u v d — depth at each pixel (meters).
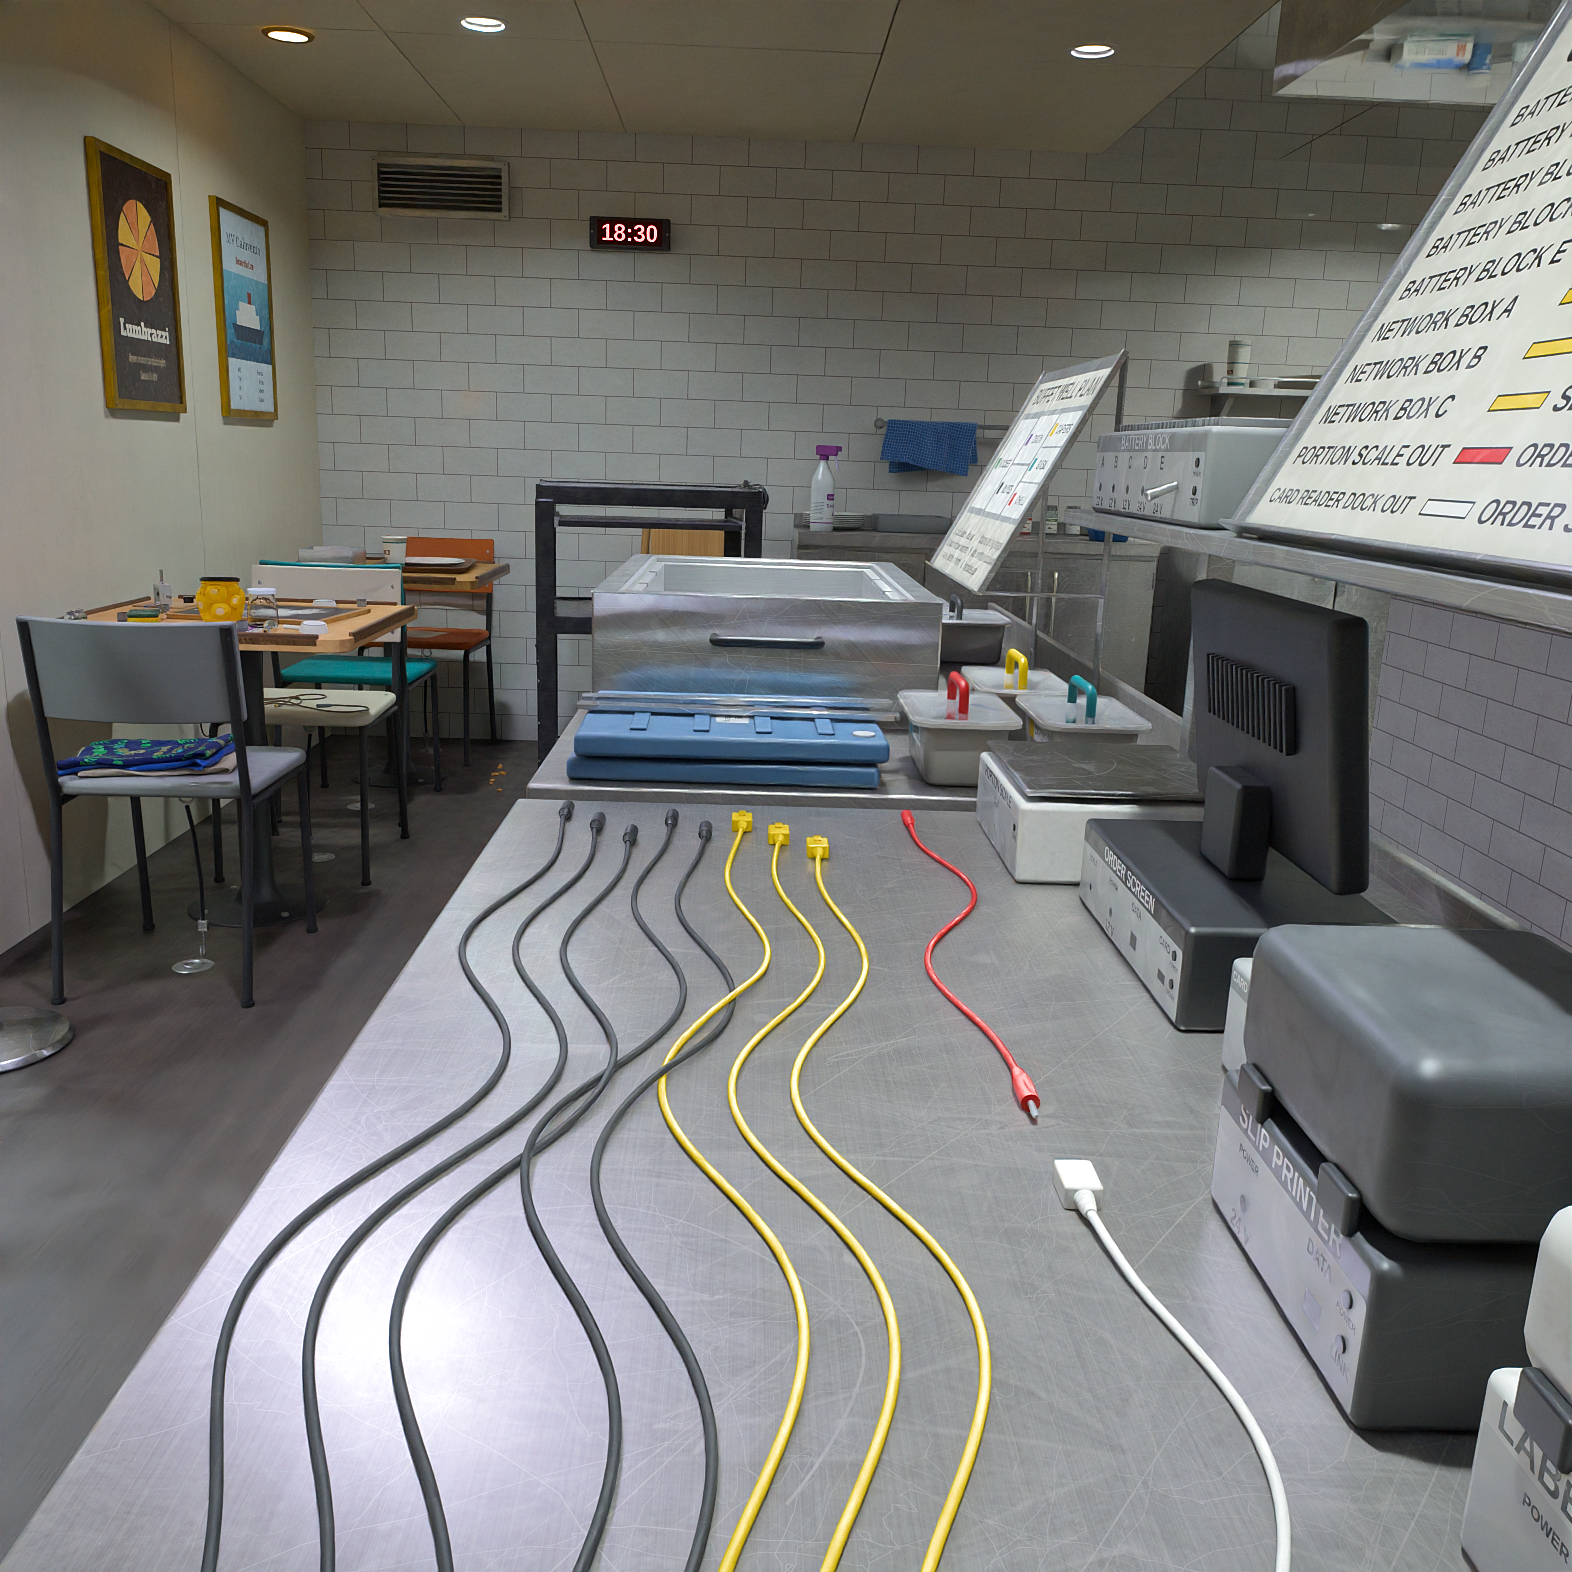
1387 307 0.744
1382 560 0.598
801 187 5.129
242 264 4.432
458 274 5.176
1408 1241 0.451
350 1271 0.519
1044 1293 0.521
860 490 5.400
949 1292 0.520
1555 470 0.507
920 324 5.255
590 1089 0.674
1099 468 1.089
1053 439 1.708
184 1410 0.442
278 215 4.802
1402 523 0.598
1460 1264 0.439
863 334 5.259
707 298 5.216
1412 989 0.485
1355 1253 0.452
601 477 5.367
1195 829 0.959
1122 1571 0.391
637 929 0.902
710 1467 0.420
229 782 2.872
